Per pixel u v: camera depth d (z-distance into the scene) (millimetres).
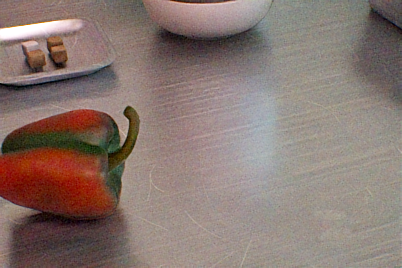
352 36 862
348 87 771
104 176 572
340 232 594
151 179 657
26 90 787
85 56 841
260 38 866
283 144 693
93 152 577
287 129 713
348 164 666
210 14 815
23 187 578
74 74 796
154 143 701
